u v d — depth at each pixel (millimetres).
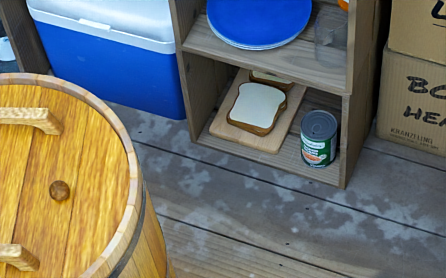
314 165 2188
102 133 1558
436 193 2153
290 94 2296
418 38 1924
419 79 2021
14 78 1614
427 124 2130
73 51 2230
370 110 2188
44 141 1557
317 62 1934
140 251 1522
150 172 2236
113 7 2066
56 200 1487
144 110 2324
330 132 2118
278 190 2187
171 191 2205
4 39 2280
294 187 2188
